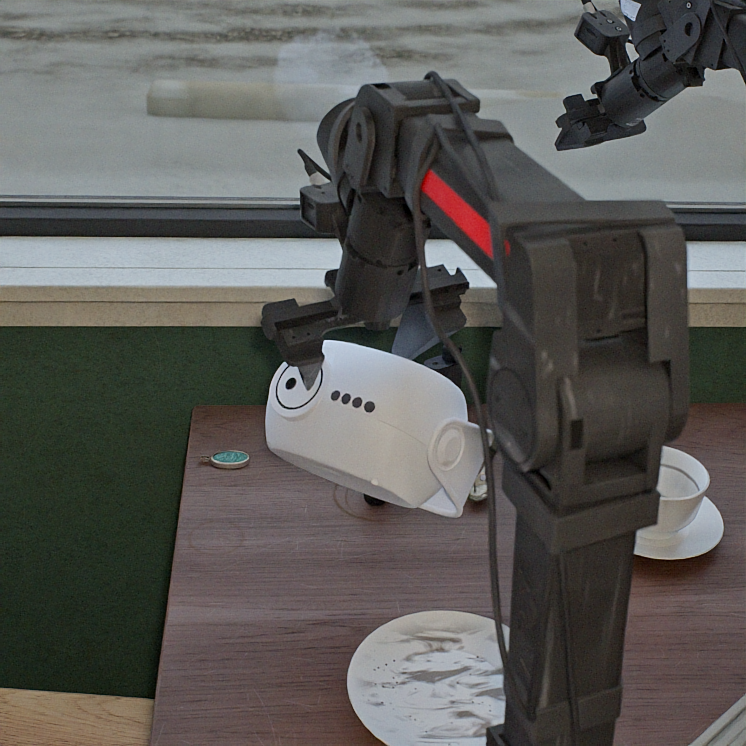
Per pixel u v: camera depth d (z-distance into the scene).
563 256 0.523
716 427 1.302
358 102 0.736
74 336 1.349
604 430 0.546
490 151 0.637
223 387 1.398
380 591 1.034
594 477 0.565
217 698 0.913
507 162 0.623
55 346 1.353
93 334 1.349
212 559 1.064
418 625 0.977
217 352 1.373
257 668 0.944
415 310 0.901
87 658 1.604
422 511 1.141
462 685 0.928
